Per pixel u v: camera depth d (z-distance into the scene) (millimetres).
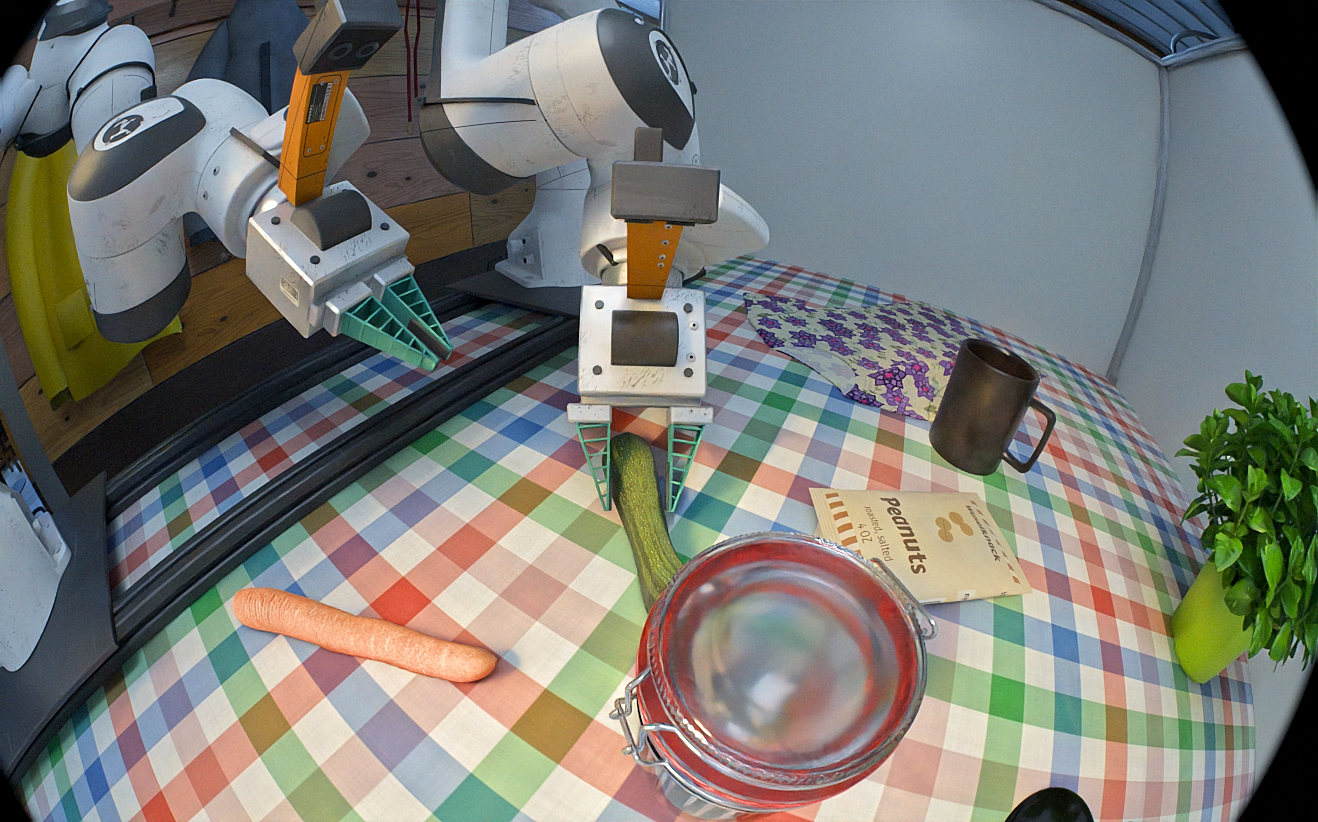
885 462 367
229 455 337
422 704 187
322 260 191
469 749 171
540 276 631
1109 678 153
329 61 131
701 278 812
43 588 95
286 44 560
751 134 854
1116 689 143
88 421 493
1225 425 128
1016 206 611
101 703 96
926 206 731
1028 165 550
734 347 553
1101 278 546
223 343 839
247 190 172
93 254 109
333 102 162
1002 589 220
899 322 681
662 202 157
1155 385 428
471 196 1422
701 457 369
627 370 276
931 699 185
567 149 239
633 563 277
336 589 238
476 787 155
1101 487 325
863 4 555
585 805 153
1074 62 349
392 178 1126
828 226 875
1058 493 322
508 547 283
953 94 570
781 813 147
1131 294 505
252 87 549
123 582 184
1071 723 140
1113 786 86
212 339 805
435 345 241
